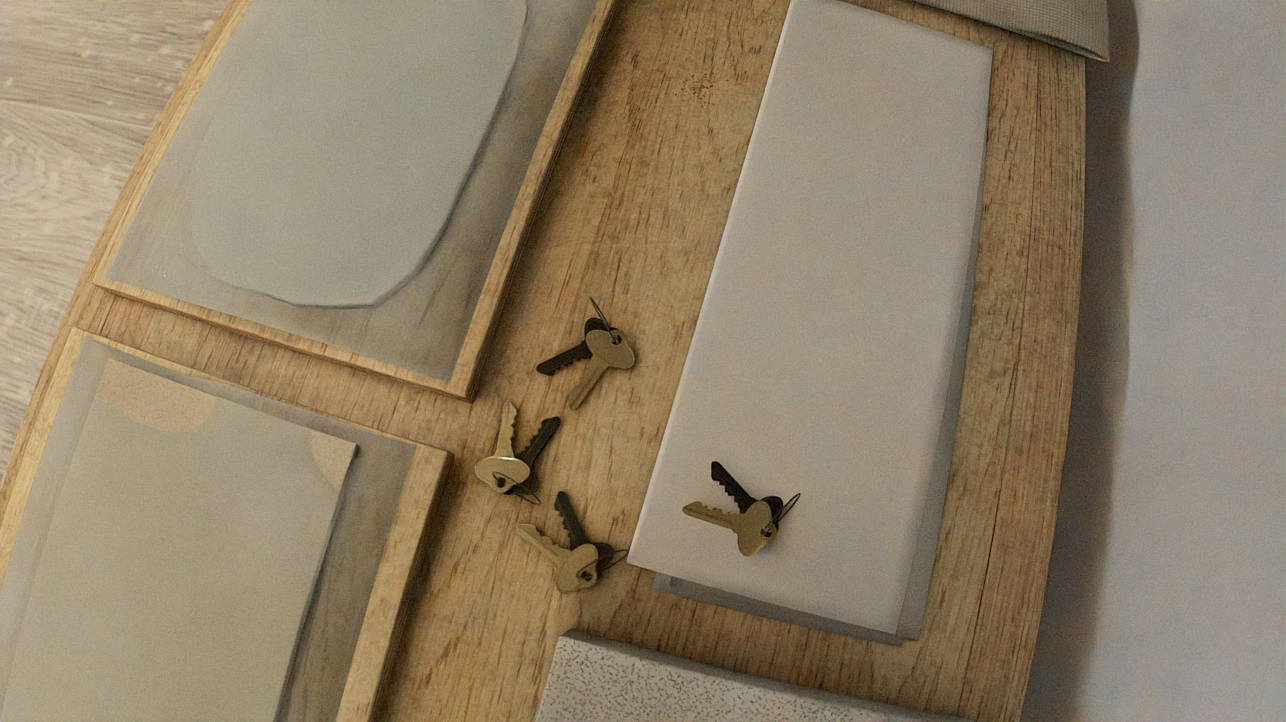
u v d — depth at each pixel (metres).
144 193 0.424
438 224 0.413
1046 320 0.435
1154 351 0.414
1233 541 0.301
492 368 0.416
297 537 0.360
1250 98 0.351
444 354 0.398
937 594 0.387
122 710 0.328
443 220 0.414
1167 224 0.426
